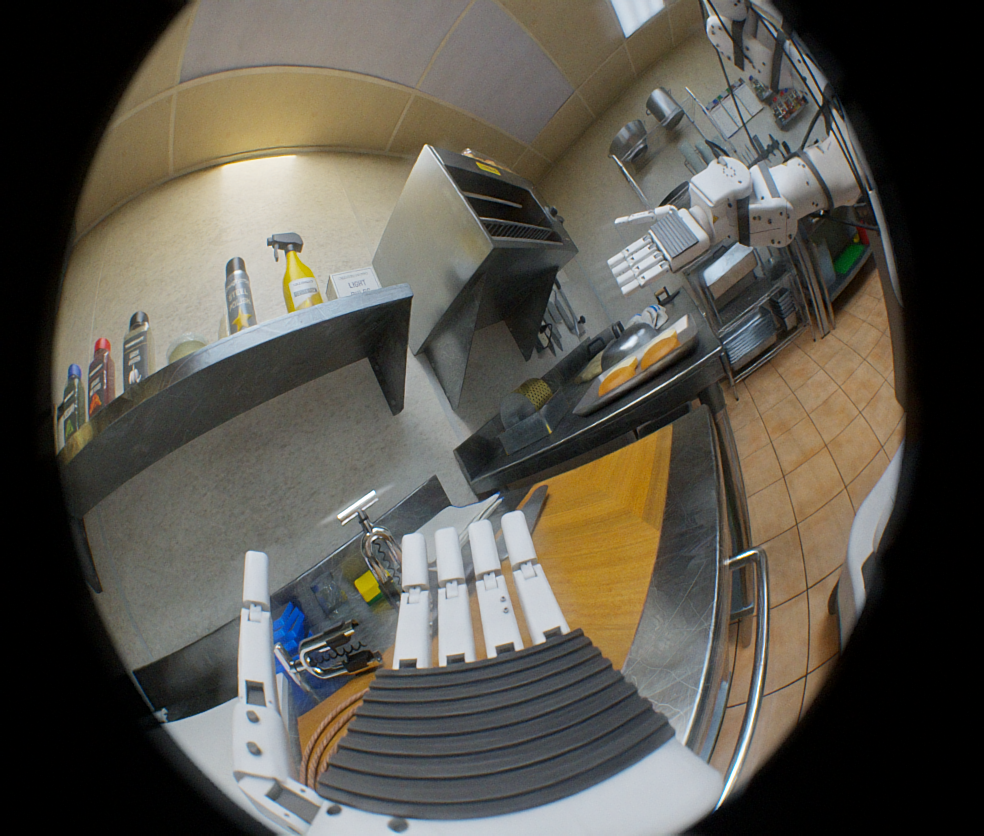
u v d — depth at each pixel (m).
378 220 1.045
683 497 0.194
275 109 0.624
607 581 0.180
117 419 0.120
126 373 0.174
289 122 0.730
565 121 1.764
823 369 0.636
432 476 0.758
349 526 0.590
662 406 0.419
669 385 0.402
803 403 0.730
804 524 0.385
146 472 0.254
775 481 0.686
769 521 0.589
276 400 0.580
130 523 0.164
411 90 0.988
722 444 0.373
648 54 1.146
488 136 1.588
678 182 1.611
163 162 0.304
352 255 0.898
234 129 0.535
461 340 0.809
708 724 0.062
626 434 1.742
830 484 0.321
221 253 0.556
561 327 1.668
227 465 0.439
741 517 0.352
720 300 1.665
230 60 0.276
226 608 0.303
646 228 1.949
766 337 1.199
